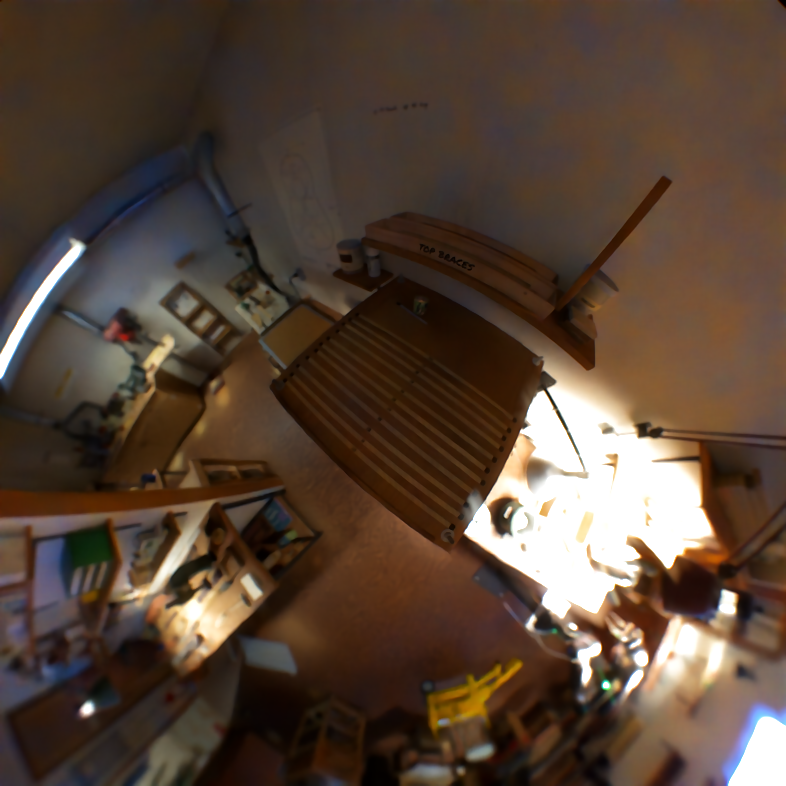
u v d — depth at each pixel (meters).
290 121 0.210
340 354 0.499
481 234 0.328
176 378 1.619
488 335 0.523
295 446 1.753
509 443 0.396
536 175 0.158
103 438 0.785
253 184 0.541
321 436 0.413
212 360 2.085
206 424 1.835
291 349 1.125
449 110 0.123
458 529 0.328
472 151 0.183
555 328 0.250
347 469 0.372
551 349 0.447
